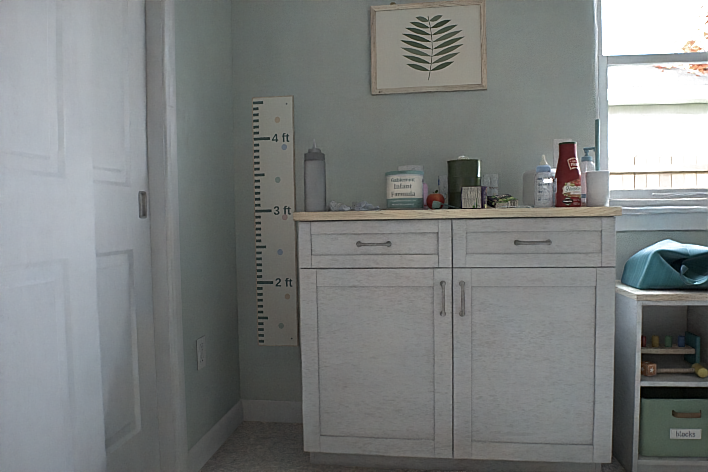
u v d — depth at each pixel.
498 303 1.583
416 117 2.038
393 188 1.654
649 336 1.923
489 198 1.731
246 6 2.116
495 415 1.600
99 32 1.325
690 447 1.607
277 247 2.131
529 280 1.560
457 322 1.596
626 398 1.673
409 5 2.004
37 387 1.043
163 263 1.578
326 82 2.083
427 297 1.614
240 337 2.185
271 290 2.143
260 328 2.157
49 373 1.080
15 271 1.000
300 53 2.093
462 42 1.987
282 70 2.107
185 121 1.709
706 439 1.598
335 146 2.089
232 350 2.113
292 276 2.127
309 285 1.659
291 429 2.086
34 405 1.033
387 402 1.647
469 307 1.589
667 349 1.746
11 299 0.980
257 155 2.125
